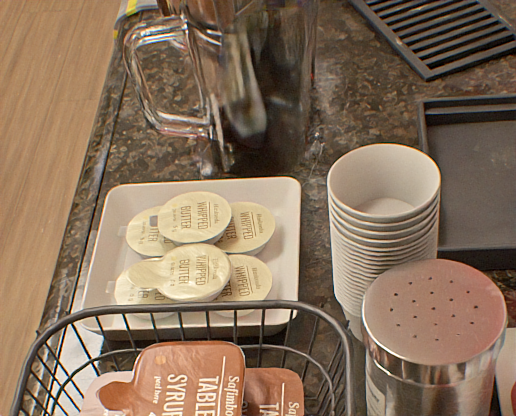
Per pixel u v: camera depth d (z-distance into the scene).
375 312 0.475
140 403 0.504
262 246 0.642
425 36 0.802
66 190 2.145
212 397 0.502
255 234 0.638
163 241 0.642
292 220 0.647
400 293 0.482
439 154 0.700
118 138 0.756
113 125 0.769
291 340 0.597
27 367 0.525
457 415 0.488
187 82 0.800
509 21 0.804
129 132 0.760
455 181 0.678
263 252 0.648
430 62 0.778
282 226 0.663
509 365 0.562
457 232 0.643
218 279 0.594
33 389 0.599
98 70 2.463
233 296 0.601
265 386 0.537
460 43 0.792
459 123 0.722
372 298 0.481
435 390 0.468
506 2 0.838
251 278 0.611
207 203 0.644
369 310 0.476
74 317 0.547
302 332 0.601
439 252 0.611
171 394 0.506
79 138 2.272
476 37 0.795
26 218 2.092
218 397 0.502
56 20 2.653
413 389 0.472
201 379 0.511
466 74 0.771
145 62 0.827
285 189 0.667
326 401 0.563
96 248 0.634
